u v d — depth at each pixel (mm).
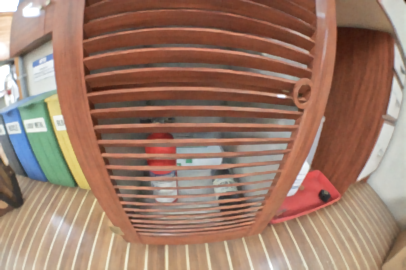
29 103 276
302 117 192
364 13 128
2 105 772
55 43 104
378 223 238
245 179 500
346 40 331
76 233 314
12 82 961
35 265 140
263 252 323
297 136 207
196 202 259
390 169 314
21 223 230
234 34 133
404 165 204
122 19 115
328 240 298
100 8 102
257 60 151
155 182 402
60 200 403
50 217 323
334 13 106
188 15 123
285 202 480
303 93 185
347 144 433
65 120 156
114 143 183
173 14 120
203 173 611
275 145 329
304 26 128
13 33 211
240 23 131
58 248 241
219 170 526
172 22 130
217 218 296
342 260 207
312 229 357
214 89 164
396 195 225
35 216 294
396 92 183
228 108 176
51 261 190
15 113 282
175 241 338
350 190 472
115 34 120
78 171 437
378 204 324
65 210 374
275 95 172
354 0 114
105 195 230
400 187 207
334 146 511
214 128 191
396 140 281
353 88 372
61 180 453
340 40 365
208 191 526
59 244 255
